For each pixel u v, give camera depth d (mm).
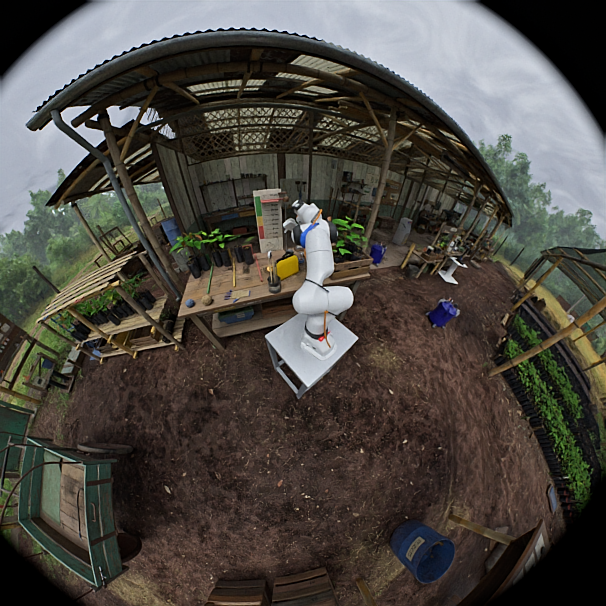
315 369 703
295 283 1205
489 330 1462
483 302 1963
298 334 847
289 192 3441
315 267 520
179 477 698
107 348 1429
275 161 2745
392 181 3481
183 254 2601
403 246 3610
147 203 17264
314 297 518
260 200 1129
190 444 935
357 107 855
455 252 2238
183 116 823
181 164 1963
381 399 1185
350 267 1156
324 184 3439
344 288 547
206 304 1041
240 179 2898
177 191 1902
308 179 3267
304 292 529
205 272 1385
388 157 1160
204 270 1385
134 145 1055
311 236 516
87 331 1082
